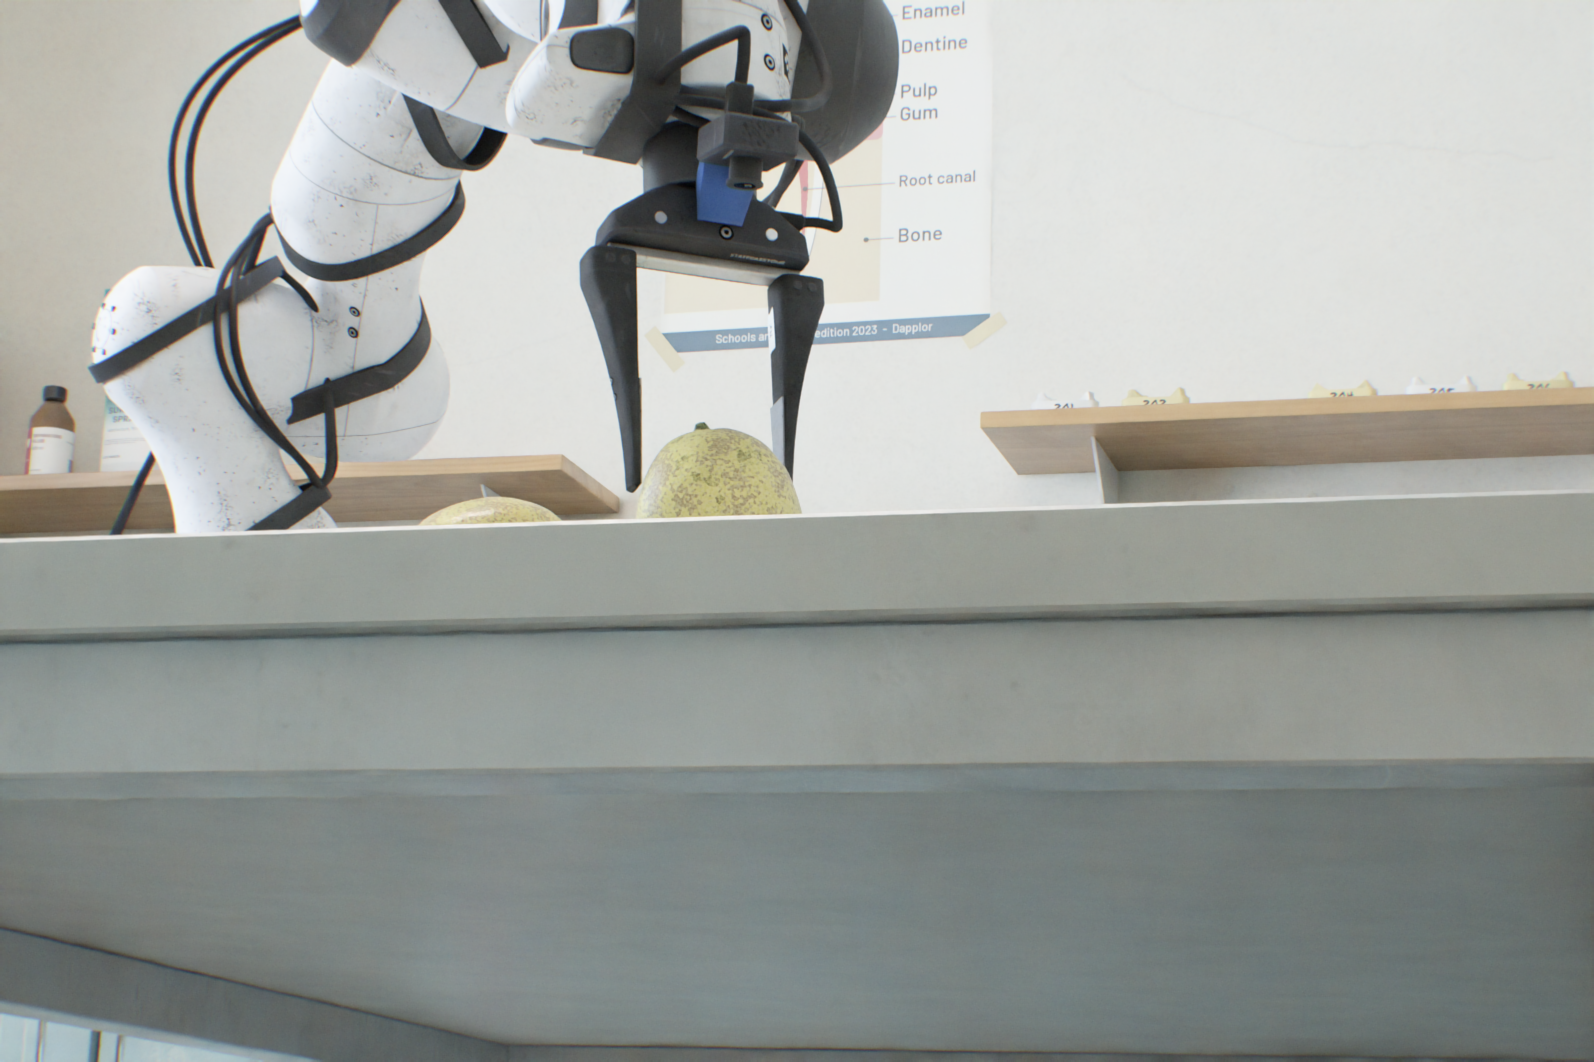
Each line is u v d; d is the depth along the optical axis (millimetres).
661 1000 2299
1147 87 3816
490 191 4021
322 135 2043
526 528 991
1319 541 924
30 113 4233
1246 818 1335
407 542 1001
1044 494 3733
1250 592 926
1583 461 3572
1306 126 3751
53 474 3851
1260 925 1714
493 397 3953
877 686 960
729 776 977
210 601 1014
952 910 1694
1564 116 3670
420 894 1704
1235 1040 2479
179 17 4205
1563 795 1247
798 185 3907
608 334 1418
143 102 4190
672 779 987
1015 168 3837
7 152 4228
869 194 3879
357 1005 2434
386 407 2156
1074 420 3520
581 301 3951
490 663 995
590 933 1868
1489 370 3625
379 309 2101
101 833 1504
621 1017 2461
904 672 959
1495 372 3622
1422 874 1489
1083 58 3847
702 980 2136
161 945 2025
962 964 1972
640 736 976
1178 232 3763
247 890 1713
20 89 4246
